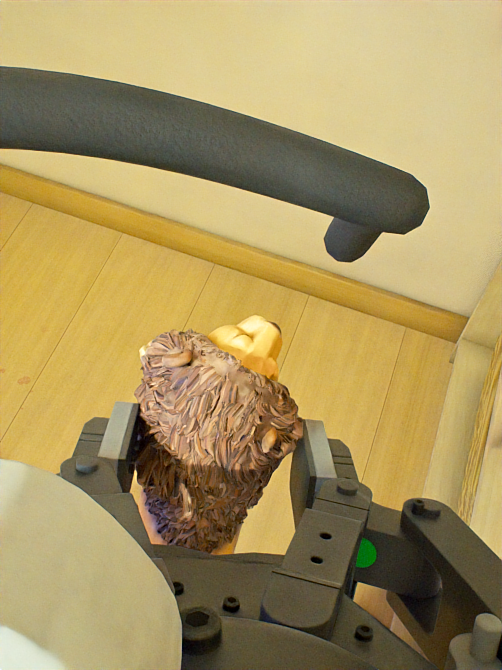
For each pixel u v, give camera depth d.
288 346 1.523
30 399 1.410
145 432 0.226
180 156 0.050
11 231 1.610
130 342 1.494
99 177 1.551
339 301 1.578
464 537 0.182
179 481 0.219
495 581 0.168
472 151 1.233
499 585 0.166
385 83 1.192
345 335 1.550
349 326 1.563
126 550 0.054
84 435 0.219
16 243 1.595
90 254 1.598
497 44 1.091
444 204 1.329
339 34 1.156
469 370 1.436
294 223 1.475
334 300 1.581
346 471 0.216
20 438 1.368
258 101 1.292
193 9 1.202
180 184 1.494
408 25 1.111
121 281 1.569
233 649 0.102
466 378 1.426
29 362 1.450
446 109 1.192
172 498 0.223
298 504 0.219
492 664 0.155
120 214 1.591
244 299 1.574
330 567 0.157
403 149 1.272
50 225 1.628
